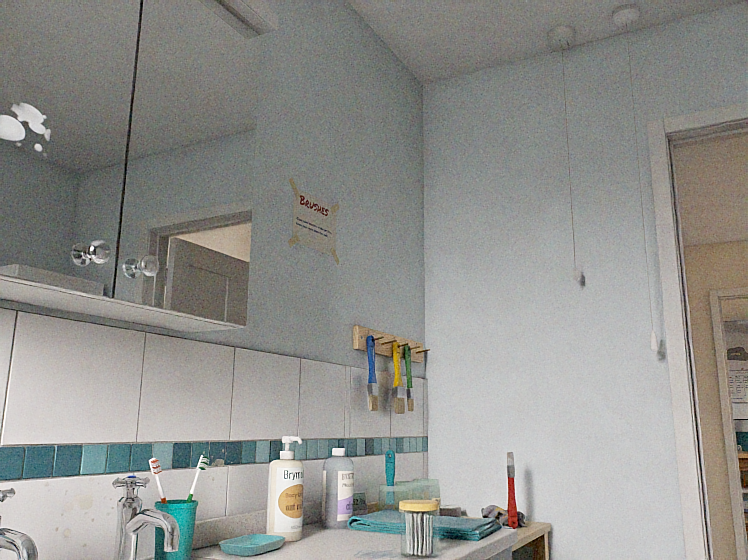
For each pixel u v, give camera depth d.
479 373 2.217
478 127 2.404
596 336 2.058
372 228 2.057
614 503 1.939
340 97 1.954
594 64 2.238
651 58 2.149
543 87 2.312
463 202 2.373
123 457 1.124
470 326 2.266
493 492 2.115
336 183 1.883
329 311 1.782
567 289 2.131
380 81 2.214
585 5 2.067
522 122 2.324
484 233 2.309
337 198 1.880
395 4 2.070
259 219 1.544
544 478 2.048
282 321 1.586
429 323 2.342
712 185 3.580
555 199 2.210
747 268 4.556
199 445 1.287
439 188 2.432
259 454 1.447
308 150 1.766
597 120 2.194
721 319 4.613
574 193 2.183
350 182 1.958
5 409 0.950
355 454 1.814
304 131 1.757
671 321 1.950
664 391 1.934
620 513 1.926
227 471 1.350
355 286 1.924
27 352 0.987
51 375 1.019
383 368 2.031
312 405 1.649
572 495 1.999
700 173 3.414
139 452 1.155
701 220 4.180
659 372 1.951
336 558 1.165
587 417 2.023
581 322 2.088
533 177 2.263
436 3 2.064
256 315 1.499
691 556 1.807
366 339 1.909
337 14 1.987
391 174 2.220
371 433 1.906
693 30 2.102
